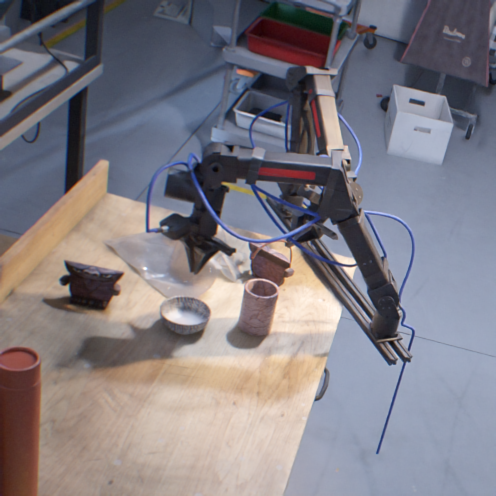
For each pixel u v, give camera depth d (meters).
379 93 5.681
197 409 1.710
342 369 3.229
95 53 2.606
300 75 2.190
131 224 2.175
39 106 2.314
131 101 4.558
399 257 4.021
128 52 5.071
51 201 3.591
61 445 1.542
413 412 3.143
